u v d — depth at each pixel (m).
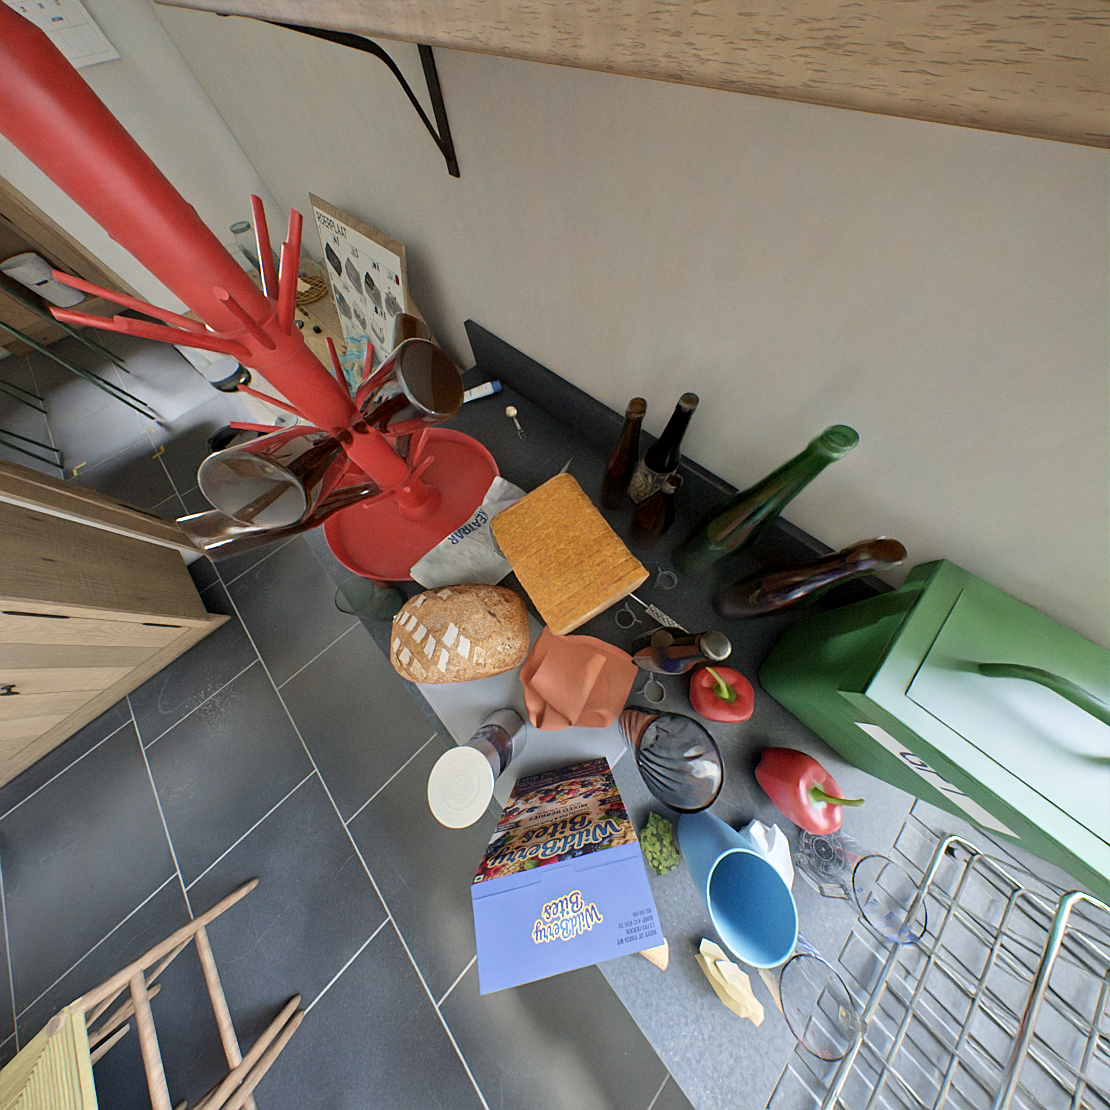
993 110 0.058
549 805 0.301
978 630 0.251
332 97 0.495
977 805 0.241
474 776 0.252
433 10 0.114
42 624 0.961
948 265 0.195
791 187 0.219
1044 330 0.186
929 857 0.345
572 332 0.468
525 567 0.365
